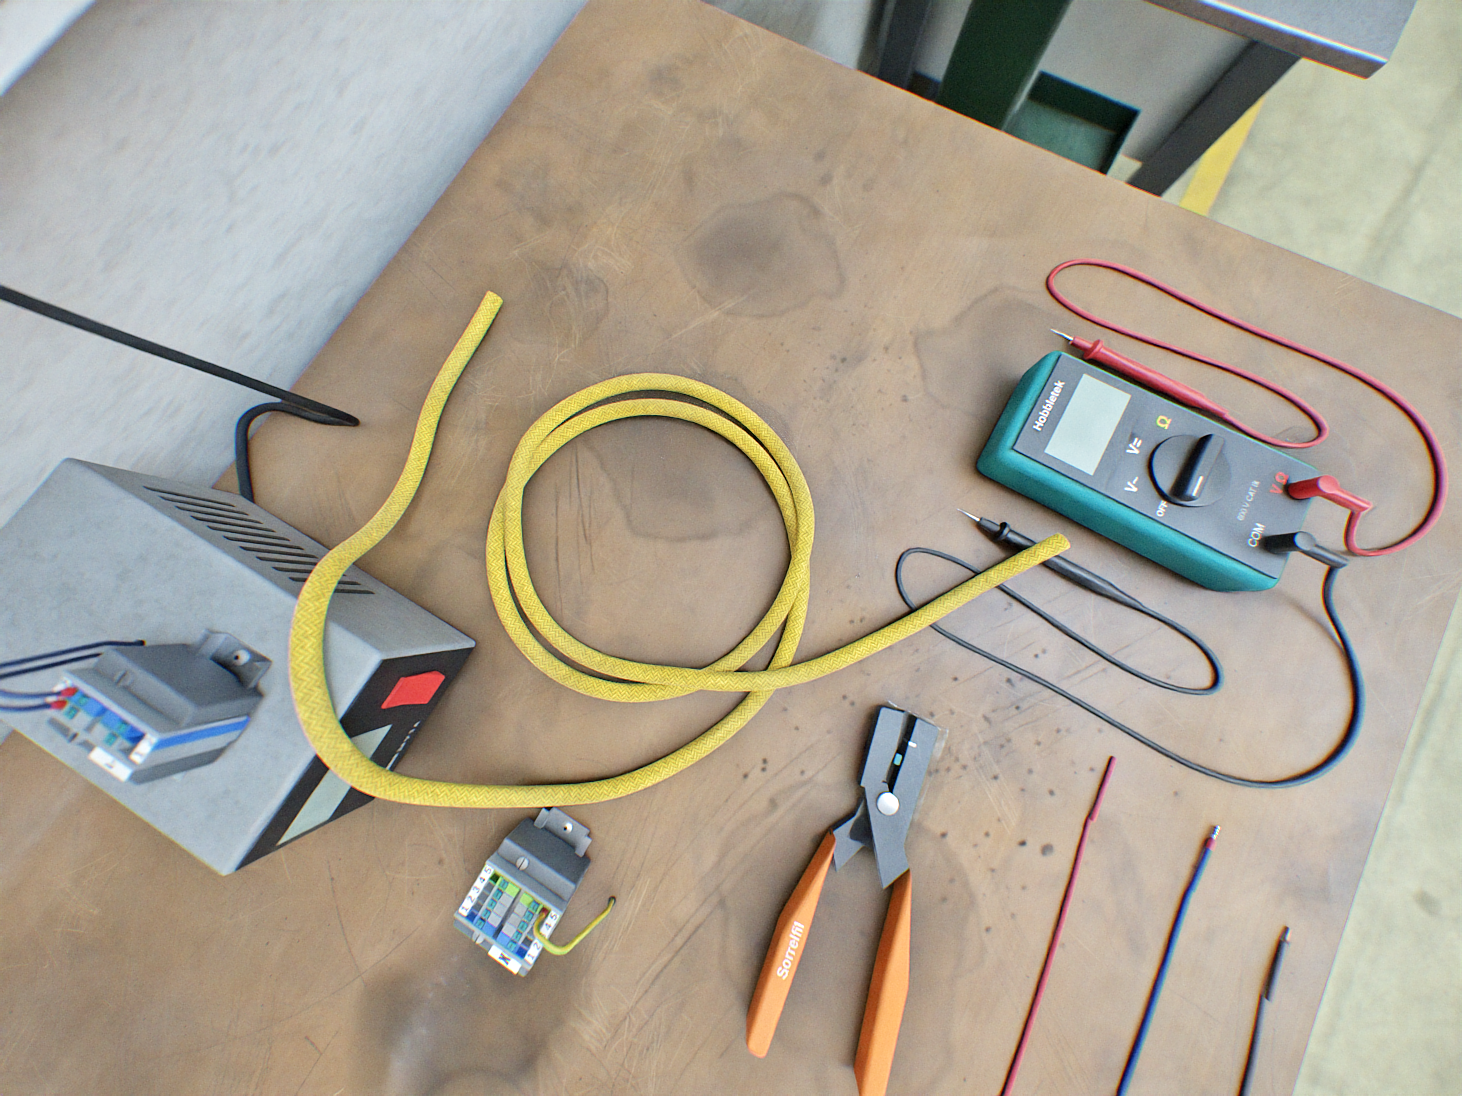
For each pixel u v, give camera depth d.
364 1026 0.263
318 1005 0.265
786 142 0.354
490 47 0.355
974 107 0.595
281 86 0.270
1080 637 0.284
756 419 0.305
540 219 0.348
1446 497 0.296
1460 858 1.052
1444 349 0.312
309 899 0.274
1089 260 0.327
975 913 0.264
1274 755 0.273
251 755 0.207
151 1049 0.264
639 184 0.351
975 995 0.257
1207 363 0.314
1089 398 0.274
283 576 0.234
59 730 0.182
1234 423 0.304
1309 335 0.316
